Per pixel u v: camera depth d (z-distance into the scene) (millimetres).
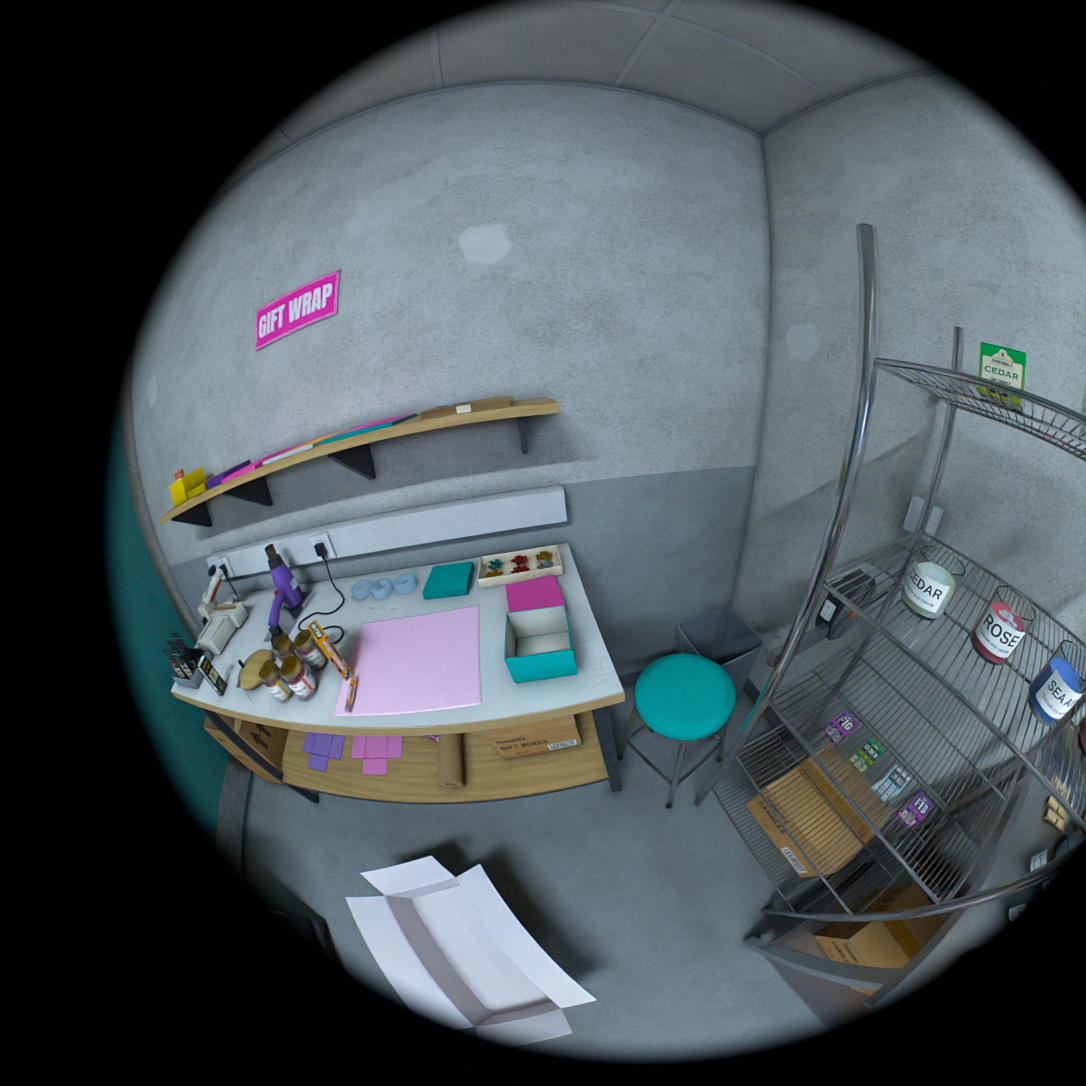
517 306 640
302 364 421
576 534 997
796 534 1011
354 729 322
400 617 612
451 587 709
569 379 783
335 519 642
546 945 286
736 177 599
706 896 514
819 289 674
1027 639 277
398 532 709
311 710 303
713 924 397
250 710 197
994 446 356
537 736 810
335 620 544
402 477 703
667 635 1392
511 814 784
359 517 680
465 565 804
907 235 344
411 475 713
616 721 1261
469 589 745
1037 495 269
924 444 530
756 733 1176
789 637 414
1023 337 207
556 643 605
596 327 743
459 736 824
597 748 911
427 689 452
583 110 336
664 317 793
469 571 780
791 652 417
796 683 1055
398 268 449
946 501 497
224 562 378
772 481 1088
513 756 826
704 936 352
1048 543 247
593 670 551
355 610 597
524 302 642
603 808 868
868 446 689
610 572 1112
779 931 313
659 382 881
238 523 428
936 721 477
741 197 647
